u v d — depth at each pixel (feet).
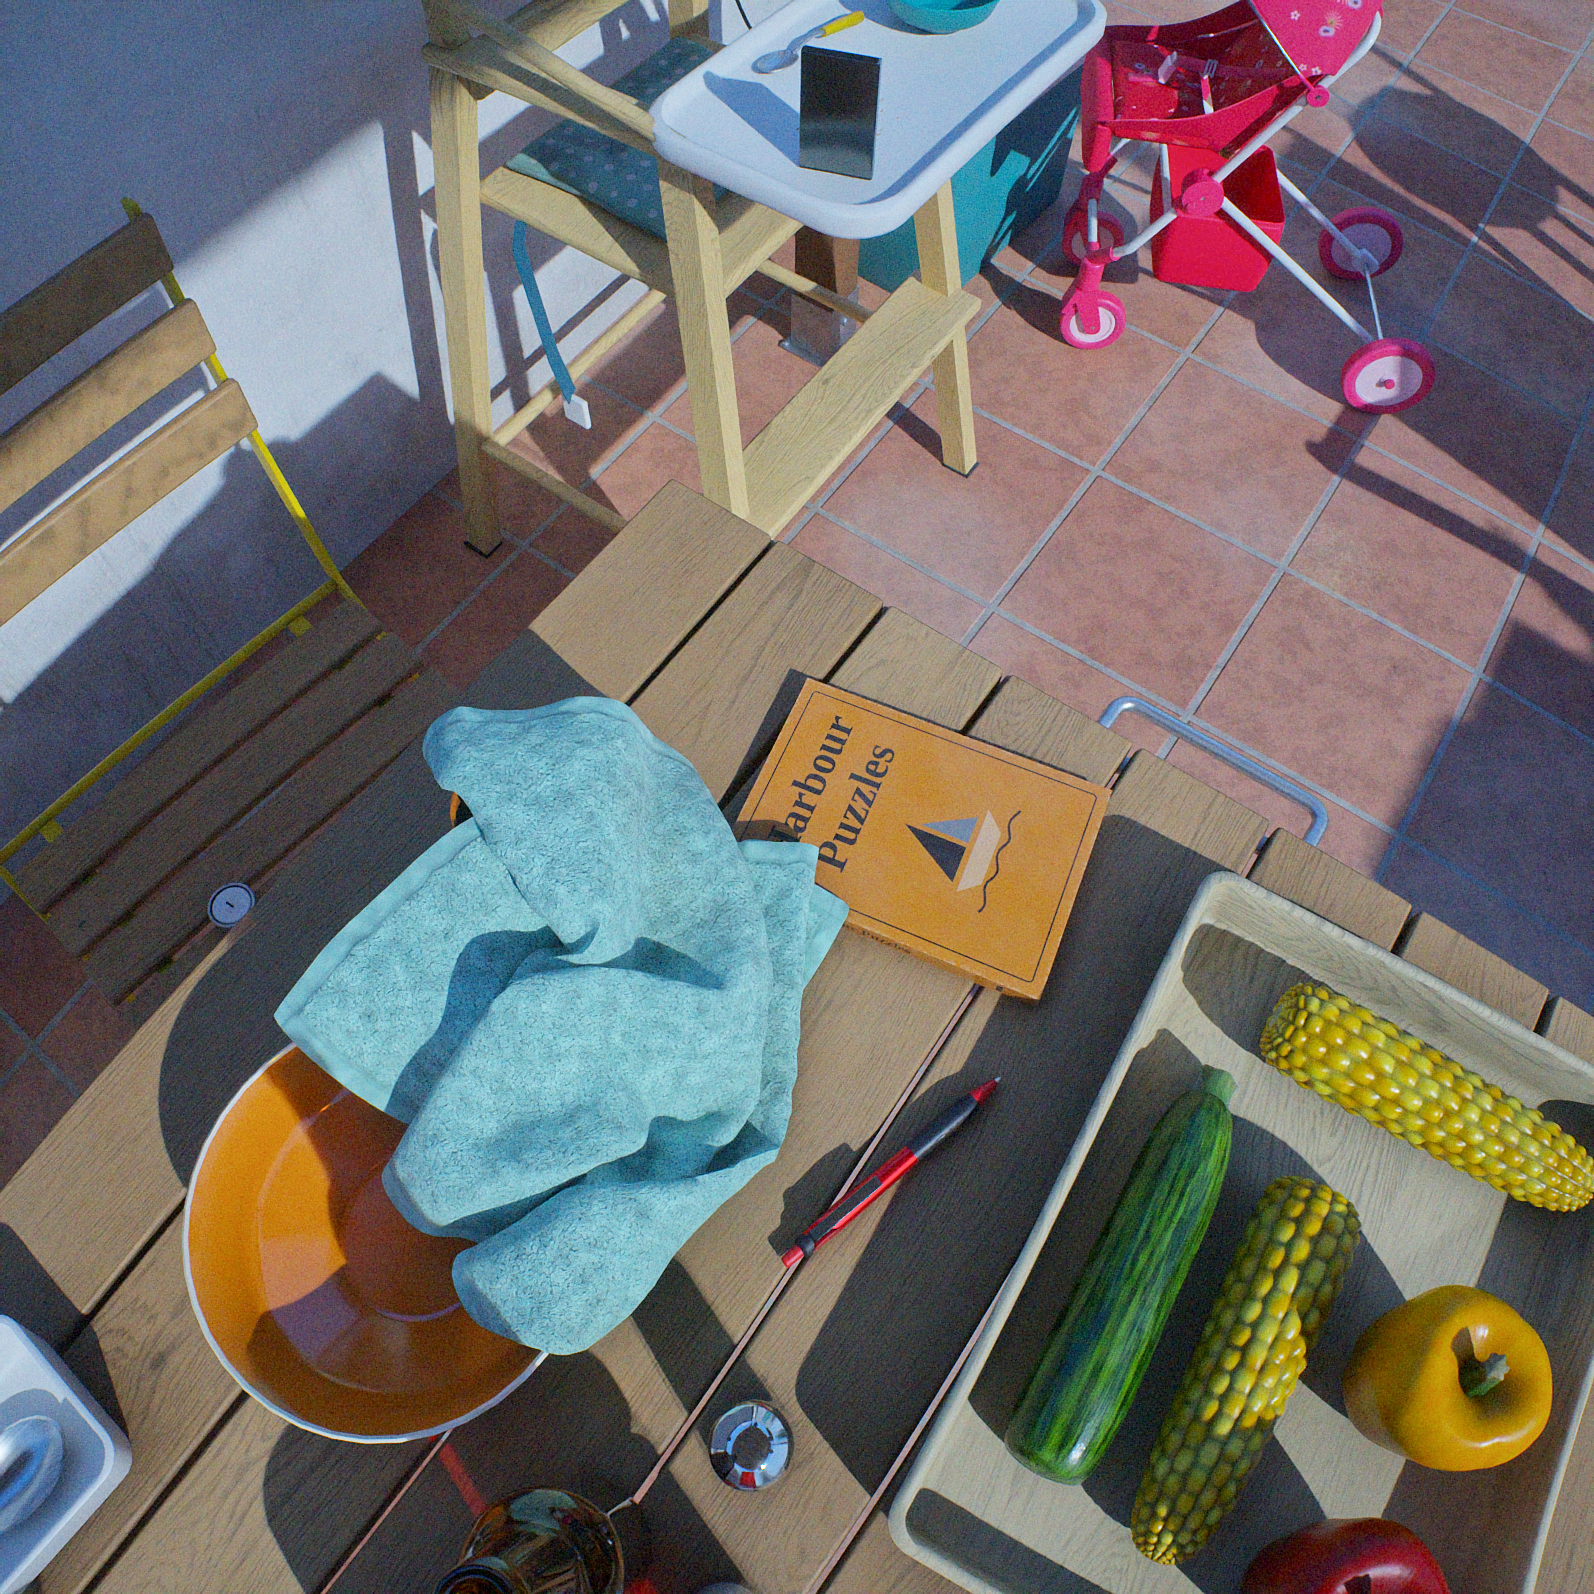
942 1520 1.723
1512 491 5.831
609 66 5.213
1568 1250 1.882
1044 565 5.585
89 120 3.340
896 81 3.396
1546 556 5.646
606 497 5.759
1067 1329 1.740
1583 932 4.757
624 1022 1.844
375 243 4.678
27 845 4.757
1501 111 7.448
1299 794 2.405
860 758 2.287
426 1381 1.754
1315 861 2.236
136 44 3.323
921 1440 1.797
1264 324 6.332
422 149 4.603
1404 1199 1.932
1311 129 7.195
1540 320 6.445
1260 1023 2.070
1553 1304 1.840
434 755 1.977
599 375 6.124
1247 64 5.096
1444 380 6.176
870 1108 2.023
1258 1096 2.013
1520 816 5.000
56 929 3.139
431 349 5.279
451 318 4.500
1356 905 2.196
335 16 3.882
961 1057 2.064
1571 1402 1.666
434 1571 1.698
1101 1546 1.702
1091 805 2.243
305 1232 1.879
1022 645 5.380
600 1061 1.830
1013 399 6.061
